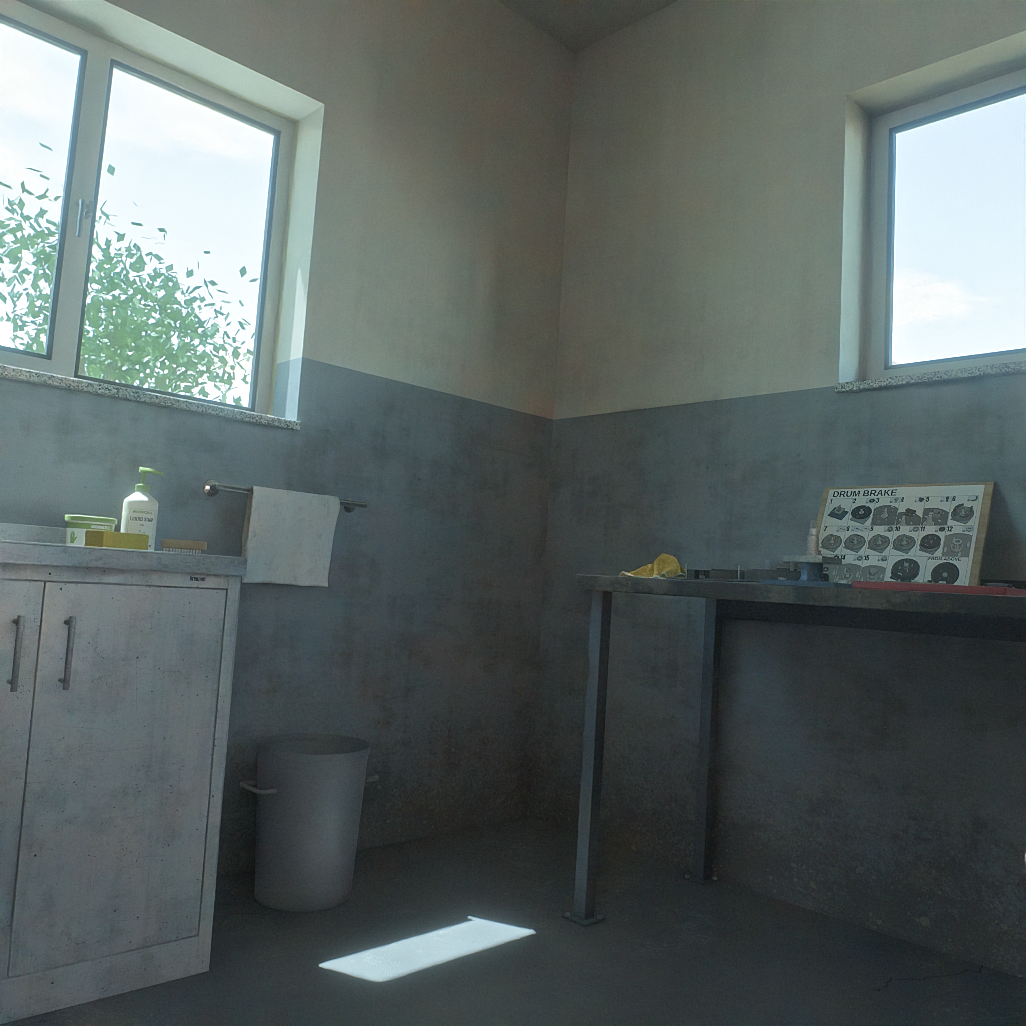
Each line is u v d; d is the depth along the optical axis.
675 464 2.963
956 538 2.219
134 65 2.483
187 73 2.578
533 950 2.080
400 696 2.875
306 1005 1.742
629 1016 1.783
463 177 3.101
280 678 2.577
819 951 2.172
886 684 2.380
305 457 2.647
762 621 2.669
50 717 1.656
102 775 1.719
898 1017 1.840
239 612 2.491
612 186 3.302
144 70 2.503
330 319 2.715
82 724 1.695
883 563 2.320
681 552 2.908
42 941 1.636
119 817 1.740
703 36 3.061
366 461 2.799
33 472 2.125
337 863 2.270
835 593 1.836
